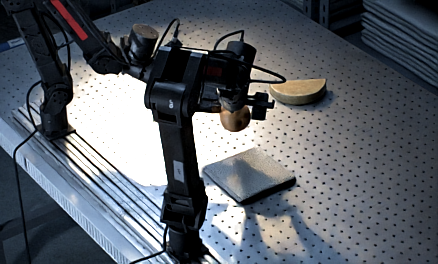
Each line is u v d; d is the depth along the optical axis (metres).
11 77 2.968
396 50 3.387
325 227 2.455
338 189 2.562
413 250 2.389
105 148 2.705
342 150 2.682
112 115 2.817
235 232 2.447
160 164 2.650
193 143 2.211
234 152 2.683
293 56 3.030
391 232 2.438
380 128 2.753
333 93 2.881
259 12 3.226
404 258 2.369
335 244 2.409
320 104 2.842
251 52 2.421
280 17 3.201
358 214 2.489
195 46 3.080
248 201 2.533
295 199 2.536
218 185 2.581
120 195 2.507
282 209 2.508
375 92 2.882
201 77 2.133
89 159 2.619
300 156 2.666
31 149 2.711
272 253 2.389
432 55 3.258
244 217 2.487
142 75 2.639
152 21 3.195
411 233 2.434
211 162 2.653
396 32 3.353
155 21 3.194
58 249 3.566
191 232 2.302
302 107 2.832
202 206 2.291
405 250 2.390
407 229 2.445
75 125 2.785
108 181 2.549
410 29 3.318
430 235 2.428
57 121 2.670
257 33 3.131
